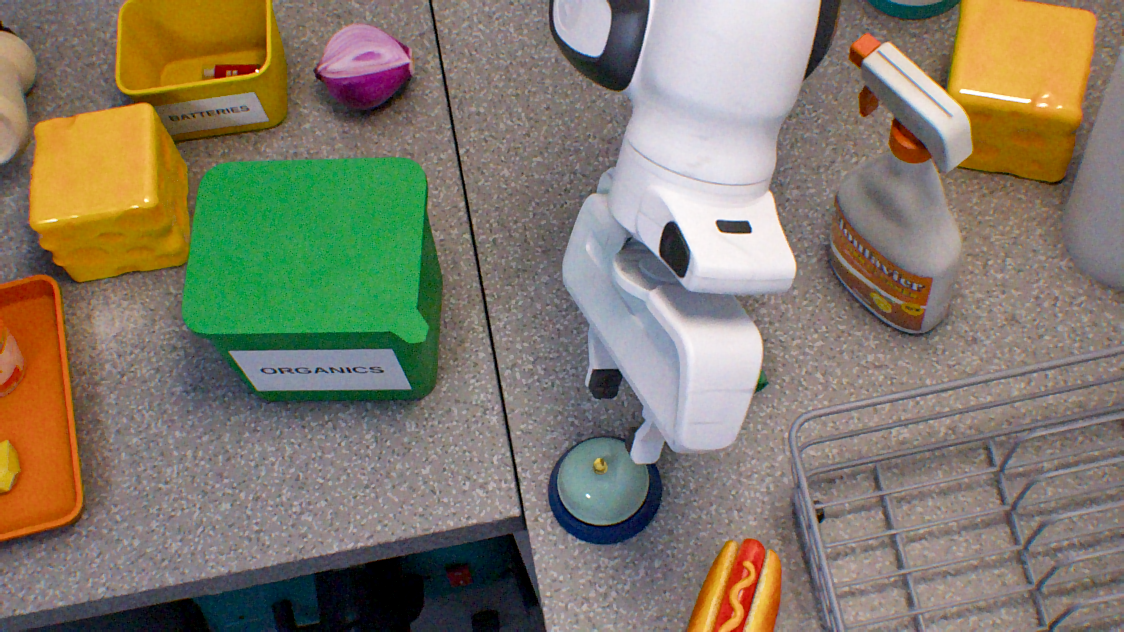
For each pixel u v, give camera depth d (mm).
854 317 1260
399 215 1166
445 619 1955
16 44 1391
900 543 1160
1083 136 1307
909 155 1068
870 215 1156
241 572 1227
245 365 1207
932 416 1140
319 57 1416
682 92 882
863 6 1381
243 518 1242
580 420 1248
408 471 1244
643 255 990
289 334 1138
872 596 1167
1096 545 1165
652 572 1191
